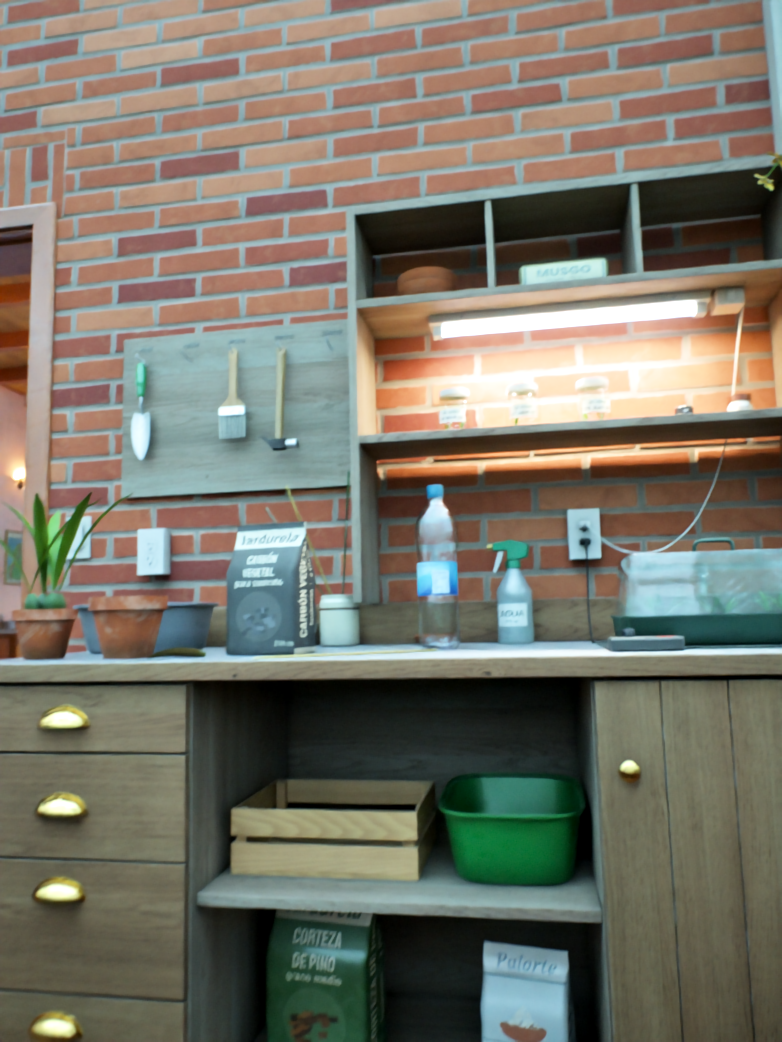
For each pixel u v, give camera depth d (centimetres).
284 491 200.5
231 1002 149.5
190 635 174.6
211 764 145.4
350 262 180.3
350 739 187.5
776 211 174.5
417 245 197.4
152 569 199.8
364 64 210.4
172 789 135.4
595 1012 155.7
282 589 147.4
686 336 186.9
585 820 160.0
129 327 214.0
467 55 205.4
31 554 209.3
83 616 173.8
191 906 134.5
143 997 132.2
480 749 181.8
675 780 121.1
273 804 169.0
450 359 196.4
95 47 226.4
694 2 195.9
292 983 150.6
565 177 196.6
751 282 169.8
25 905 137.8
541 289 171.5
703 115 192.1
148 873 134.5
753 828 118.3
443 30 207.2
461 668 127.7
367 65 210.2
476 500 191.2
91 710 139.8
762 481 179.8
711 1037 116.1
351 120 209.0
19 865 138.9
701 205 181.2
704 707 121.5
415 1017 167.8
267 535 155.3
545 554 186.6
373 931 152.0
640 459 185.4
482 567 189.1
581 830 169.7
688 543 181.1
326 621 181.1
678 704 122.3
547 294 173.6
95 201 220.4
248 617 149.5
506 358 193.9
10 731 142.1
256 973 163.0
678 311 175.7
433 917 179.3
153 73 222.0
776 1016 114.9
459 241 195.9
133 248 216.4
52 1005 134.8
